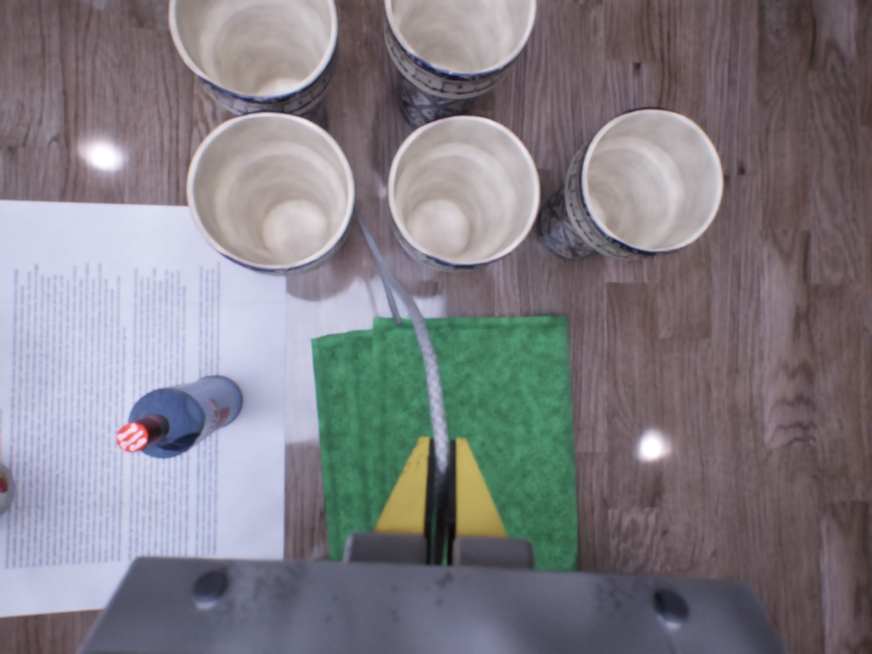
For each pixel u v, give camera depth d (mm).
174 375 419
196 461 419
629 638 102
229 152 321
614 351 465
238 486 422
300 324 432
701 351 475
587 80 469
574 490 435
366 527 421
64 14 418
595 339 463
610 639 102
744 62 489
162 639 100
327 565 113
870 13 506
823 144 496
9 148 410
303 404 430
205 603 105
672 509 466
